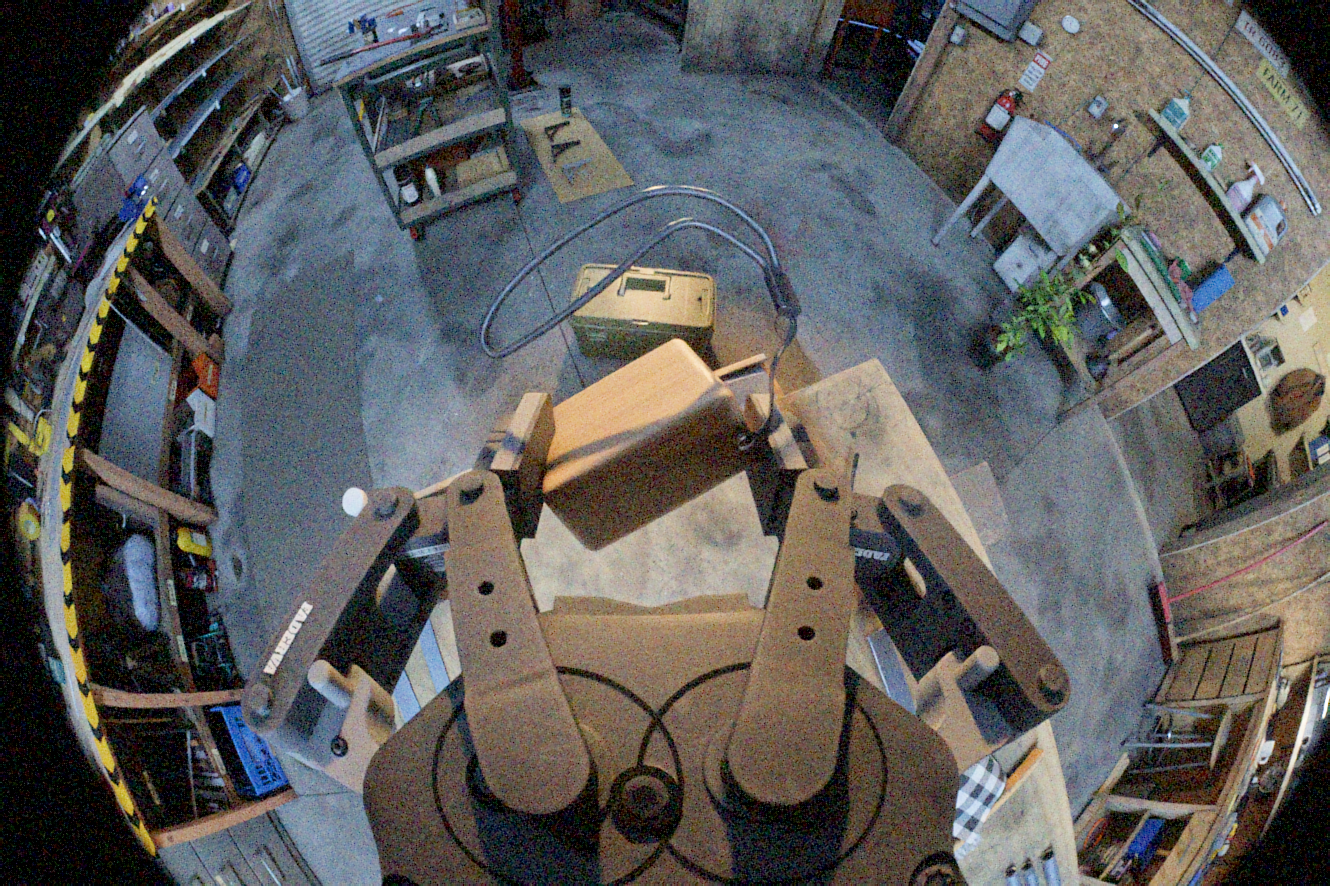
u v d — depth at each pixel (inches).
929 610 2.70
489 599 2.05
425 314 52.72
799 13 79.38
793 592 2.28
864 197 76.15
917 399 58.47
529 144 69.99
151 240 22.91
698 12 73.42
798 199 71.97
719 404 3.96
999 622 2.22
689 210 66.44
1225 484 63.69
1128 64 26.37
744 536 16.37
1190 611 45.17
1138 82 27.00
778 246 65.88
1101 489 58.90
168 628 18.43
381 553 2.39
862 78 109.86
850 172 79.35
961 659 2.30
